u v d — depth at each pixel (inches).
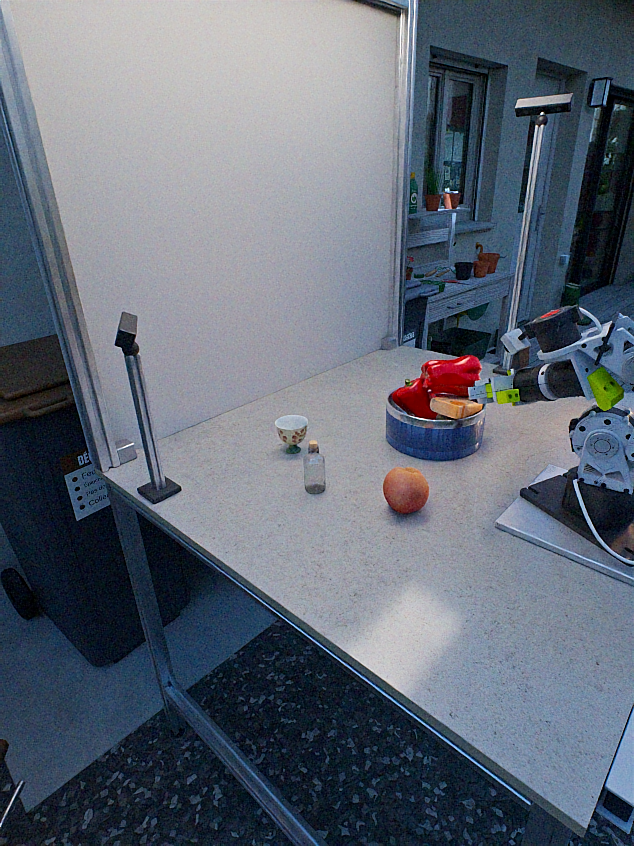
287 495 36.20
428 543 30.95
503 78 134.07
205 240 42.76
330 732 55.42
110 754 54.05
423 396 41.45
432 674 22.79
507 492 35.62
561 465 38.66
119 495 40.12
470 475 37.80
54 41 31.09
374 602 26.78
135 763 53.08
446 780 50.62
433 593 27.22
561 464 38.79
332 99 48.82
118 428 41.58
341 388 54.45
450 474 38.02
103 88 33.81
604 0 159.71
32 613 69.02
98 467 40.09
